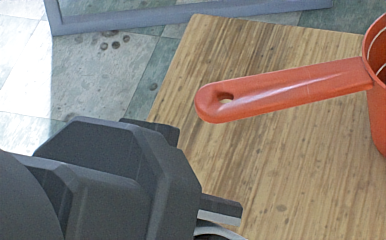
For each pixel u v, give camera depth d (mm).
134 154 342
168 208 339
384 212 610
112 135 348
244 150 651
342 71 598
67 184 305
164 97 688
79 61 1904
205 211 384
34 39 1955
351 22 1912
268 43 714
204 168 644
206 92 596
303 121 663
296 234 605
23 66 1908
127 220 326
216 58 709
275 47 711
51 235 278
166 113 678
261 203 622
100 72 1880
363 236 600
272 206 620
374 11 1926
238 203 413
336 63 602
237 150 652
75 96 1845
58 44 1940
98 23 1938
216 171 642
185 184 346
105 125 350
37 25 1981
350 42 708
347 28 1902
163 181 337
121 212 323
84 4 2010
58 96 1848
